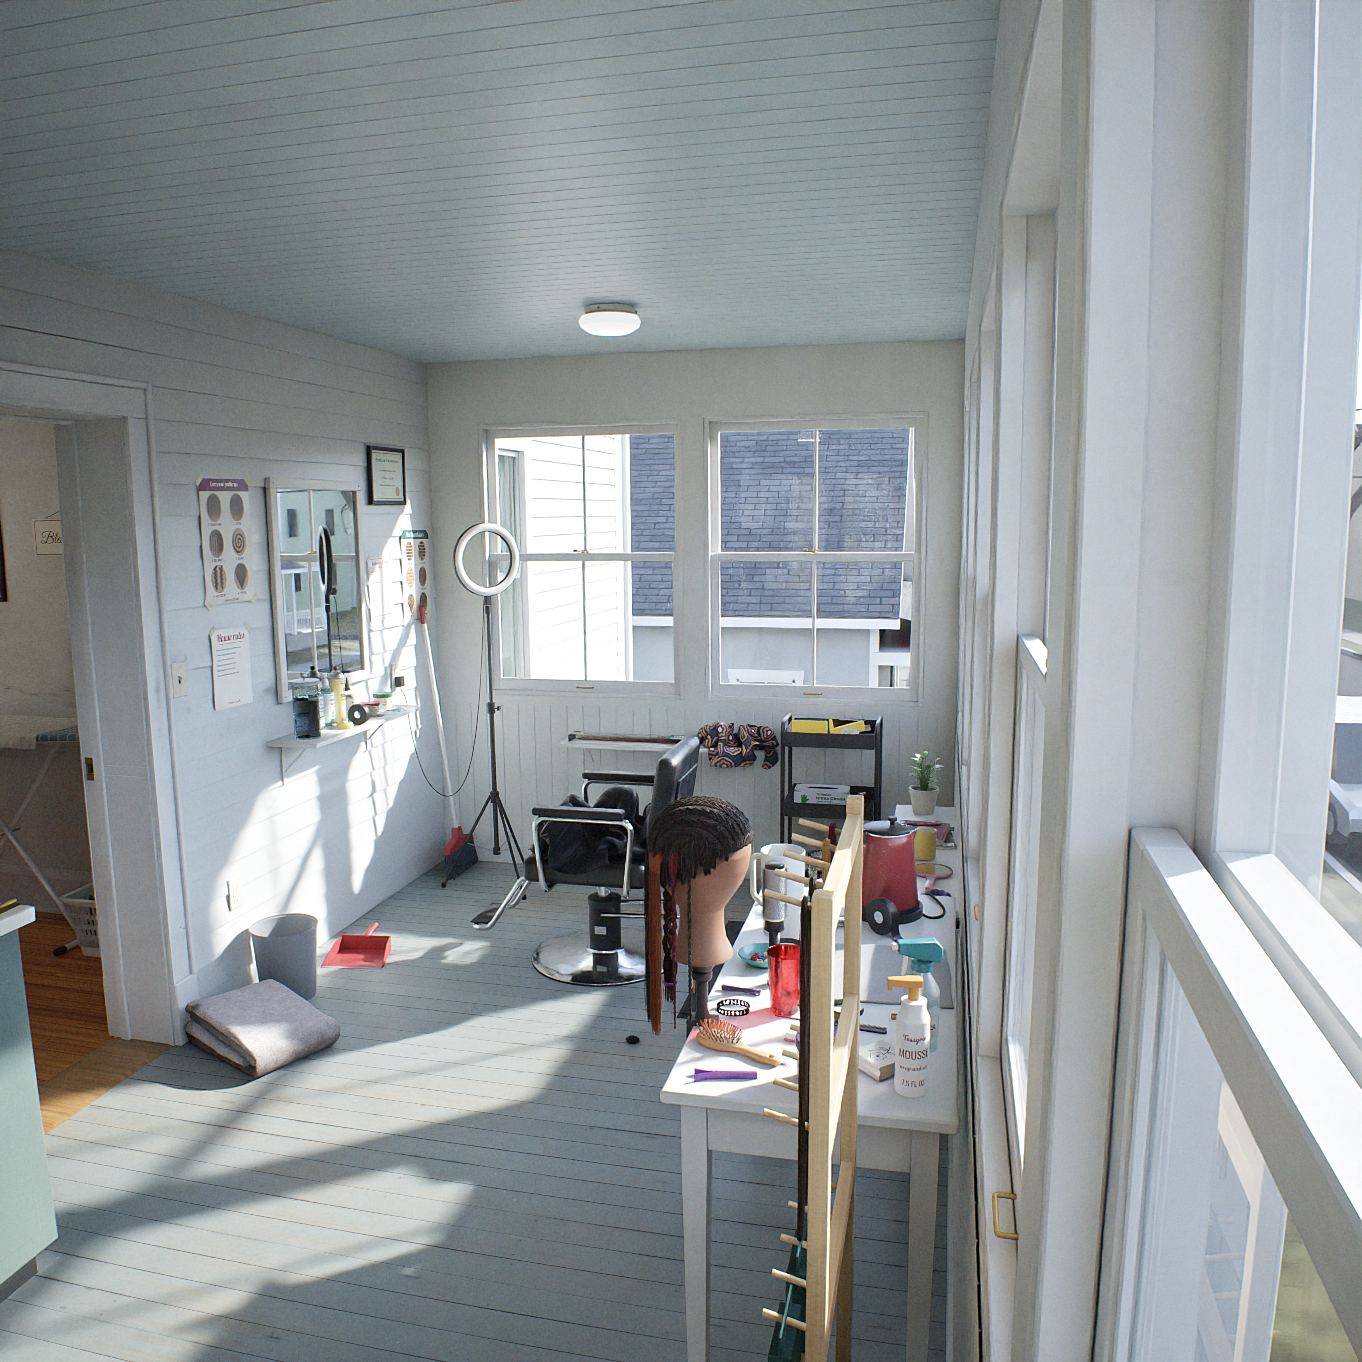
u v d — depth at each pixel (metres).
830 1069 1.229
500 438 5.318
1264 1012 0.390
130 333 3.320
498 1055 3.532
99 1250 2.548
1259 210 0.532
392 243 2.937
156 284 3.363
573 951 4.299
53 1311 2.337
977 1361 1.199
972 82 1.855
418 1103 3.237
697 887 2.023
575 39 1.676
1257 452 0.548
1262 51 0.521
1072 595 0.631
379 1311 2.362
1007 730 1.640
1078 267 0.605
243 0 1.512
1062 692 0.640
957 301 3.839
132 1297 2.390
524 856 5.499
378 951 4.382
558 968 4.173
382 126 2.042
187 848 3.646
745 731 5.057
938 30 1.649
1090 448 0.597
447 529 5.357
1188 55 0.566
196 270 3.191
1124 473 0.595
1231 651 0.565
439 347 4.782
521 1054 3.538
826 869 1.496
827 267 3.299
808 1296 1.276
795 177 2.400
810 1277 1.272
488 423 5.231
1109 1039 0.641
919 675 4.940
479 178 2.380
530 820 5.474
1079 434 0.611
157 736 3.464
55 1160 2.918
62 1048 3.558
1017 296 1.550
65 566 3.420
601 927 4.254
